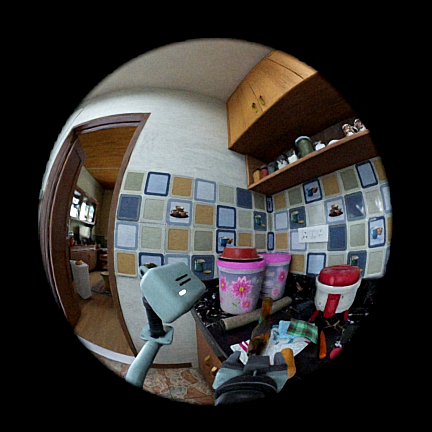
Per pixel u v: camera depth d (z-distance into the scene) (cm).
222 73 61.6
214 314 52.7
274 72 31.1
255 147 85.7
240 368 6.6
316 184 59.9
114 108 50.7
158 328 15.2
